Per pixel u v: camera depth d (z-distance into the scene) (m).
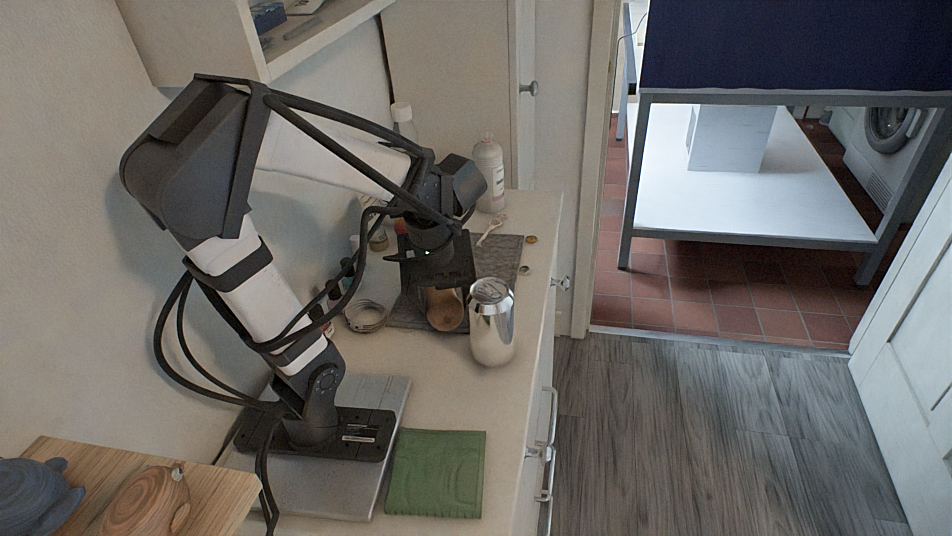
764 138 2.280
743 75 1.662
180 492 0.372
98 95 0.483
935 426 1.281
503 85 1.081
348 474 0.620
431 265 0.720
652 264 2.268
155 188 0.387
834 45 1.558
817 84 1.628
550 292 1.090
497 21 1.006
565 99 1.415
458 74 1.086
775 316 1.973
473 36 1.033
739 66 1.643
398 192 0.431
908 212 2.356
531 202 1.116
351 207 1.020
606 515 1.414
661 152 2.607
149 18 0.495
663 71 1.700
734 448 1.549
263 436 0.608
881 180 2.467
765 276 2.160
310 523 0.588
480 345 0.725
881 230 1.914
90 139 0.479
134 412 0.551
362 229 0.492
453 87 1.106
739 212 2.136
